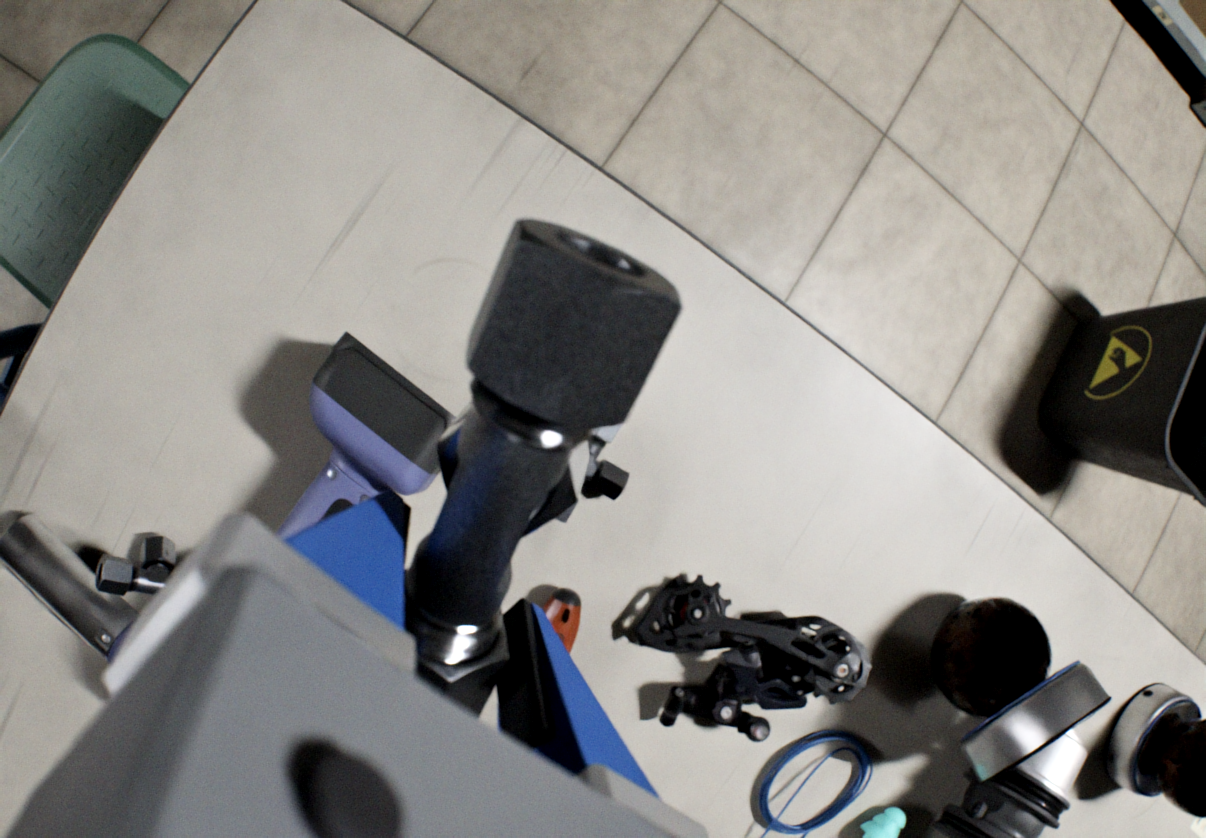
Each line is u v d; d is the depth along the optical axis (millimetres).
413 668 64
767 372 463
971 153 1321
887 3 1263
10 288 989
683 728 471
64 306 372
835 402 475
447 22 1107
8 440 369
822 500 478
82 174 623
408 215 411
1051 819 441
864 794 507
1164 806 598
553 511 103
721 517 464
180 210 383
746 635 452
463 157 415
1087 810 569
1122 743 545
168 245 383
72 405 377
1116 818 581
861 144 1270
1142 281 1444
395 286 413
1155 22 1419
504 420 78
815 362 470
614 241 437
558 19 1143
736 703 443
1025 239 1361
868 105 1268
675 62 1189
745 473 465
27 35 956
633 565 455
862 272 1288
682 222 1212
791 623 455
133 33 998
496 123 417
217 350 394
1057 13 1352
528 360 73
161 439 391
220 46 379
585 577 449
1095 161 1393
